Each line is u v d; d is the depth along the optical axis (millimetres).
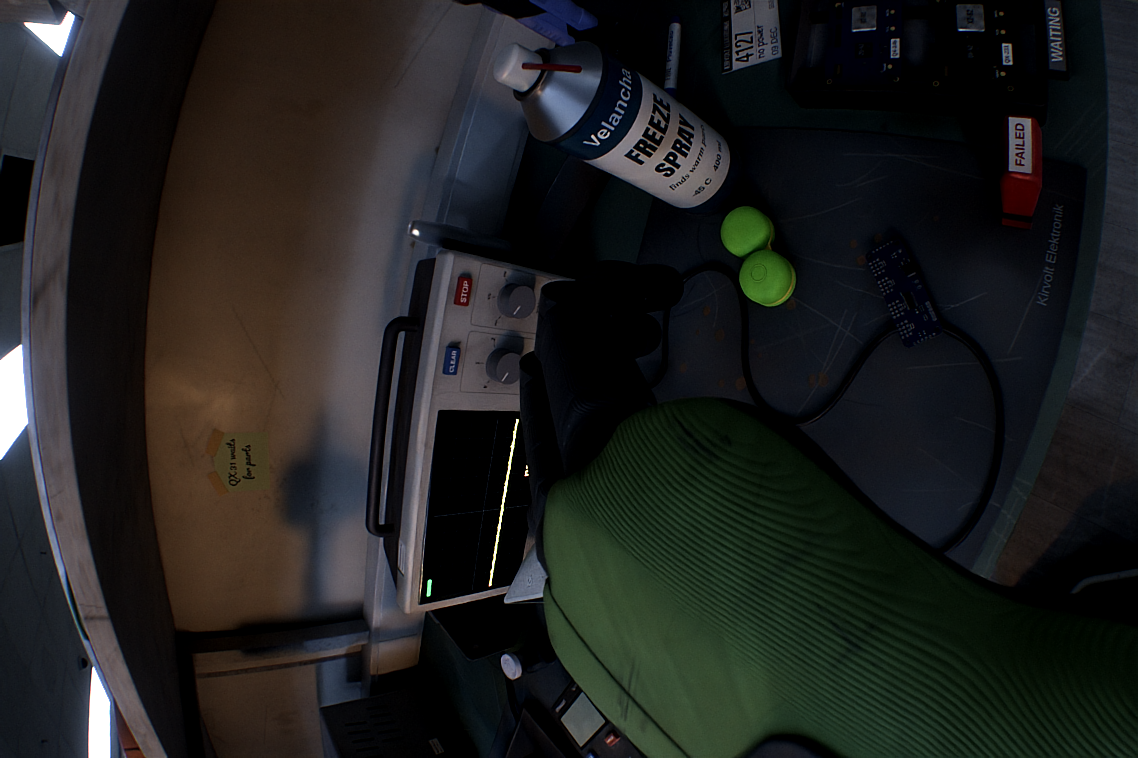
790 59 252
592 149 246
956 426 201
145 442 389
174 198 351
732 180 301
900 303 224
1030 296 170
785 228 286
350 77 418
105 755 1965
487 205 524
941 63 186
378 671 651
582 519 54
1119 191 442
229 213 394
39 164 240
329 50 391
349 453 574
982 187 186
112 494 244
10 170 1241
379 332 550
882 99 216
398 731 557
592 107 218
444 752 545
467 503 367
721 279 324
